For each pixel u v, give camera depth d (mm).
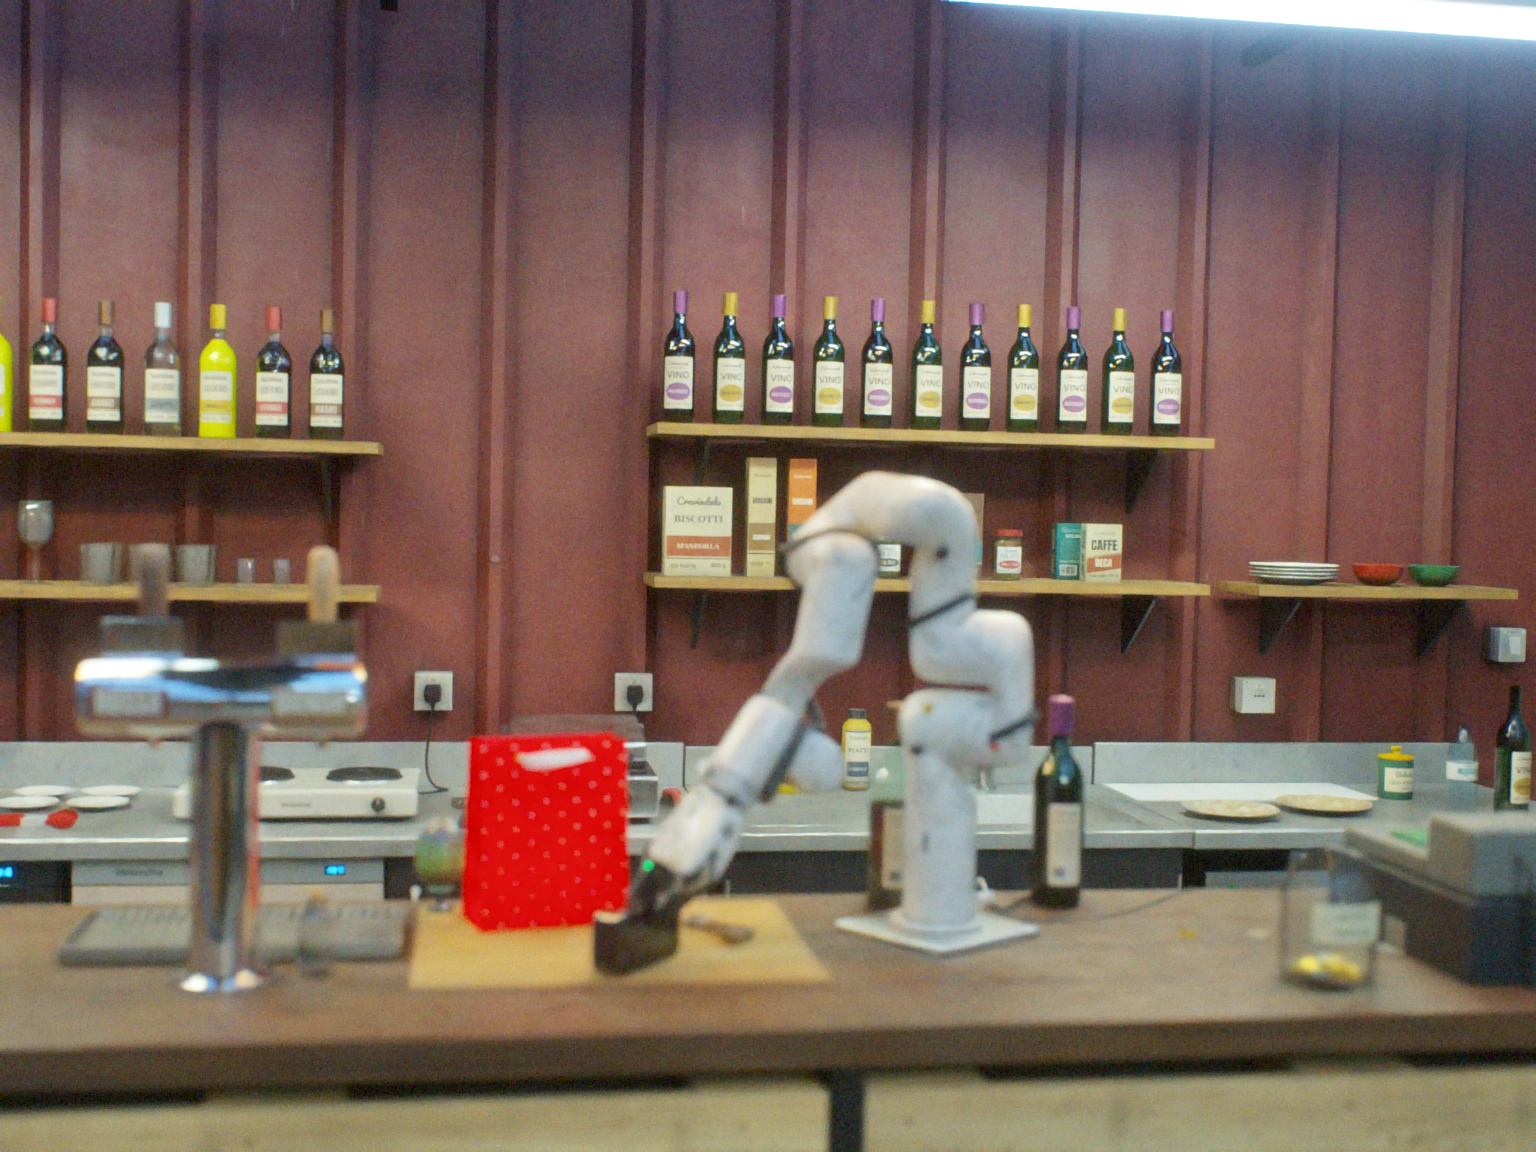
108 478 4073
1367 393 4546
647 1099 1968
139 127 4050
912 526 2297
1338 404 4536
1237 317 4483
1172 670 4476
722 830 2220
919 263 4322
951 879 2378
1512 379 4608
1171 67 4429
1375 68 4512
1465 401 4590
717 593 4305
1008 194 4377
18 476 4041
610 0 4205
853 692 4368
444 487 4191
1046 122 4384
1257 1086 2080
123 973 2127
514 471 4215
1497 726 4643
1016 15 4360
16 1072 1837
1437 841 2303
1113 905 2609
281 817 3642
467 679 4219
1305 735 4522
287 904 2500
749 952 2288
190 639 4077
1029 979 2191
